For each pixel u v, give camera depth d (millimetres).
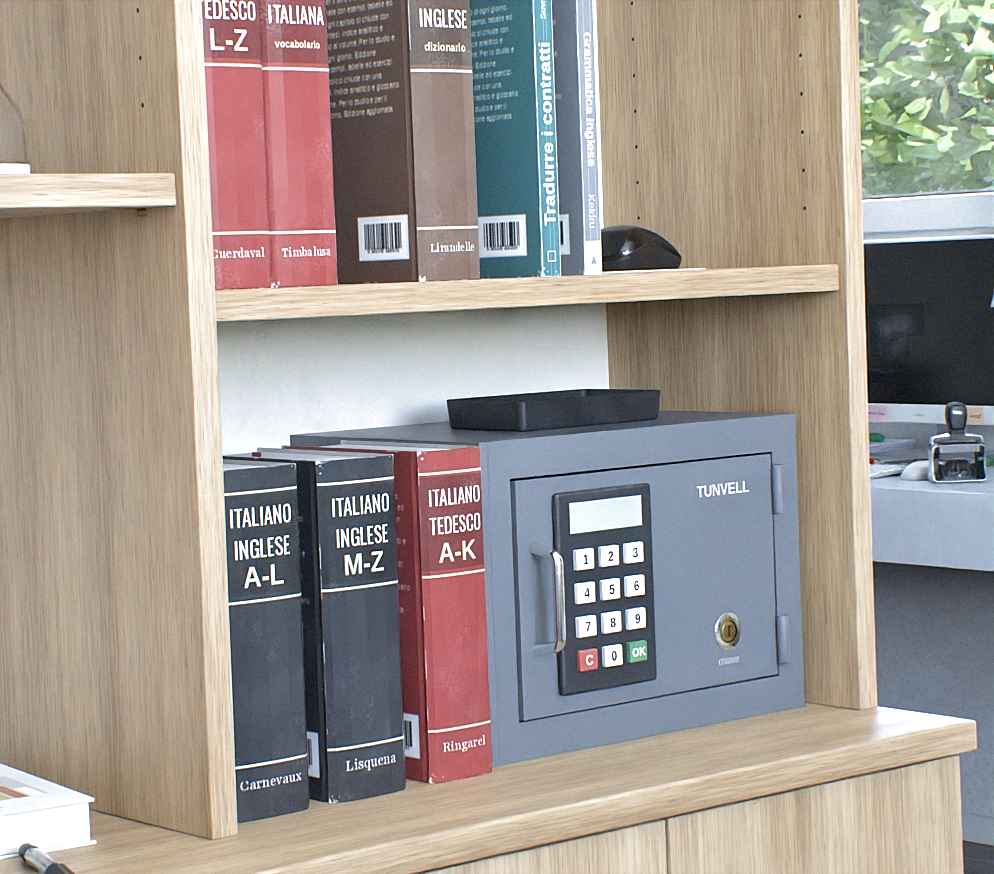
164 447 1834
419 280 1959
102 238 1877
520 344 2381
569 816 1893
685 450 2168
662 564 2152
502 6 2043
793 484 2250
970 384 4861
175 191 1799
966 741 2168
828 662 2261
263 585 1878
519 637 2055
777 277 2174
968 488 4323
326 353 2243
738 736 2136
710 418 2226
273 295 1852
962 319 4865
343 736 1929
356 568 1931
